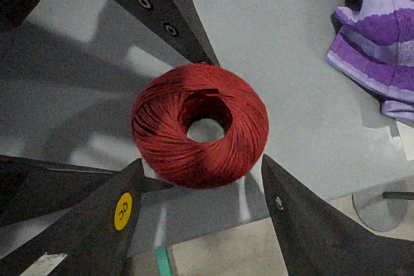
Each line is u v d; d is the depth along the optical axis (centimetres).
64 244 5.2
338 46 21.0
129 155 13.7
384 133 21.4
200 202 14.6
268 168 9.9
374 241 6.3
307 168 17.8
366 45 21.8
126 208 7.4
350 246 6.0
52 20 13.7
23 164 7.4
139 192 8.6
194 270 76.3
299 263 8.0
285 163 17.2
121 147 13.6
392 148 21.4
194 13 11.2
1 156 8.1
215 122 15.9
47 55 13.3
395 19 18.5
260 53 18.4
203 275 77.0
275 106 17.9
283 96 18.3
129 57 14.8
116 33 14.8
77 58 13.8
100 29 14.5
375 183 19.8
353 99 20.9
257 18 18.9
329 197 18.0
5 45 12.7
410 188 117.9
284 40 19.5
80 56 13.8
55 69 13.3
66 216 5.9
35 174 6.7
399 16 18.5
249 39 18.3
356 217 102.8
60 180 7.3
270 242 87.1
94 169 9.5
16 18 6.2
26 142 12.1
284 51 19.2
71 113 13.1
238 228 84.0
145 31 15.5
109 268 6.7
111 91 14.1
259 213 15.8
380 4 18.8
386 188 108.6
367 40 21.7
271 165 9.9
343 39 21.4
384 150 21.0
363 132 20.5
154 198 13.7
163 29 11.9
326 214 7.4
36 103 12.6
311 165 17.9
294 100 18.6
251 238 84.9
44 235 5.3
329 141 19.0
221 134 15.9
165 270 62.8
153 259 72.9
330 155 18.8
